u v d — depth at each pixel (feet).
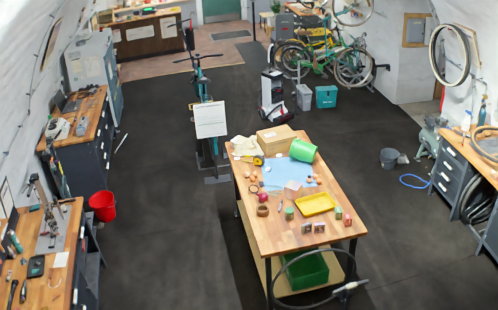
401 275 11.281
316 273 10.023
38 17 8.470
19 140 11.184
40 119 13.738
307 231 9.071
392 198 14.193
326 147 17.053
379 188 14.692
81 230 9.659
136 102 21.433
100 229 13.212
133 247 12.527
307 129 18.316
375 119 18.982
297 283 10.070
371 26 20.573
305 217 9.511
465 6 10.782
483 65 12.227
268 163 11.316
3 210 8.578
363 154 16.553
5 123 9.330
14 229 9.116
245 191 10.375
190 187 15.077
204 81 15.087
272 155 11.683
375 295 10.760
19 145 11.208
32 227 9.262
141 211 13.993
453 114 15.446
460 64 13.650
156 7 30.399
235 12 34.425
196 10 31.585
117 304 10.611
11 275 7.851
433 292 10.641
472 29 11.613
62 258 8.412
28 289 7.563
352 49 18.915
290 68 24.496
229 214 13.799
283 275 10.691
